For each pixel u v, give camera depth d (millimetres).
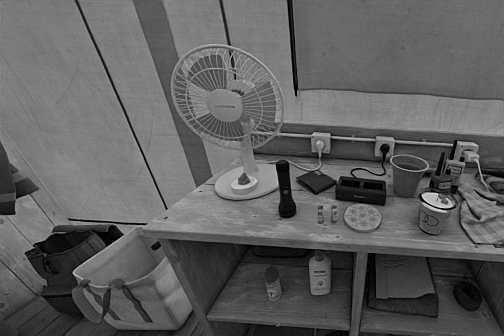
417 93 817
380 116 871
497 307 667
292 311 653
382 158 842
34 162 1032
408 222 521
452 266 838
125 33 770
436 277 790
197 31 760
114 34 773
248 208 537
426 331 624
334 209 486
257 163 776
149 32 764
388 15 709
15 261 990
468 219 513
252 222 491
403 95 830
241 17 734
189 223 477
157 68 819
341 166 792
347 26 727
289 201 501
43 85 872
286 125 795
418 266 776
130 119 920
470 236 480
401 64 774
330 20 720
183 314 973
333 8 705
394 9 700
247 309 651
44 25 766
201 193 585
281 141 826
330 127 792
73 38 786
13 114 922
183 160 1003
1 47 808
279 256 810
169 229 457
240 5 718
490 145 800
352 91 831
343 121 887
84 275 828
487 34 722
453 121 869
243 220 495
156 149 978
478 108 841
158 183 1066
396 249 453
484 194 629
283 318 634
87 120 927
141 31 766
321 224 498
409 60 767
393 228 499
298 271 780
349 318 644
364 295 712
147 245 1087
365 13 708
